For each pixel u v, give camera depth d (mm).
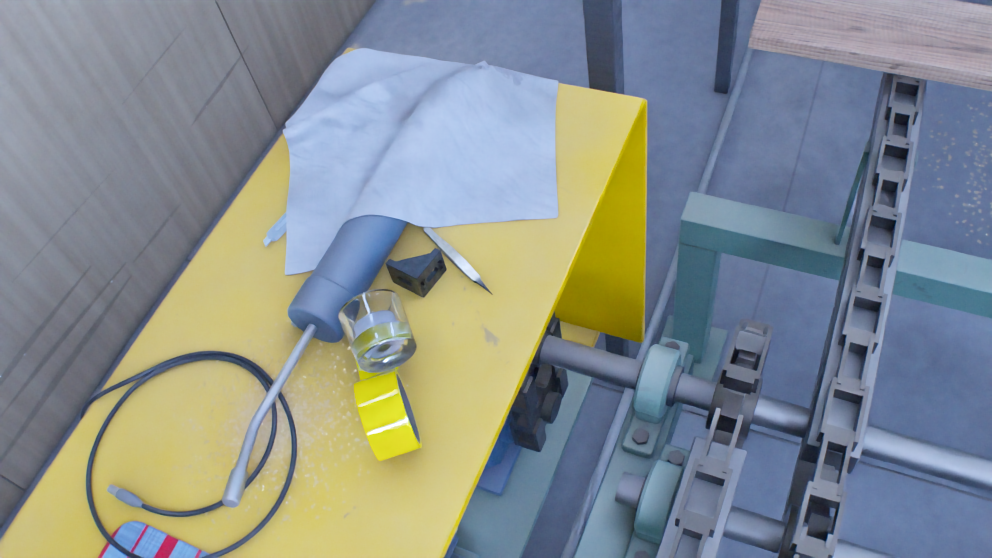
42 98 1678
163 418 794
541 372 1249
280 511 720
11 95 1607
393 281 842
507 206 879
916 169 2042
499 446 1264
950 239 1909
